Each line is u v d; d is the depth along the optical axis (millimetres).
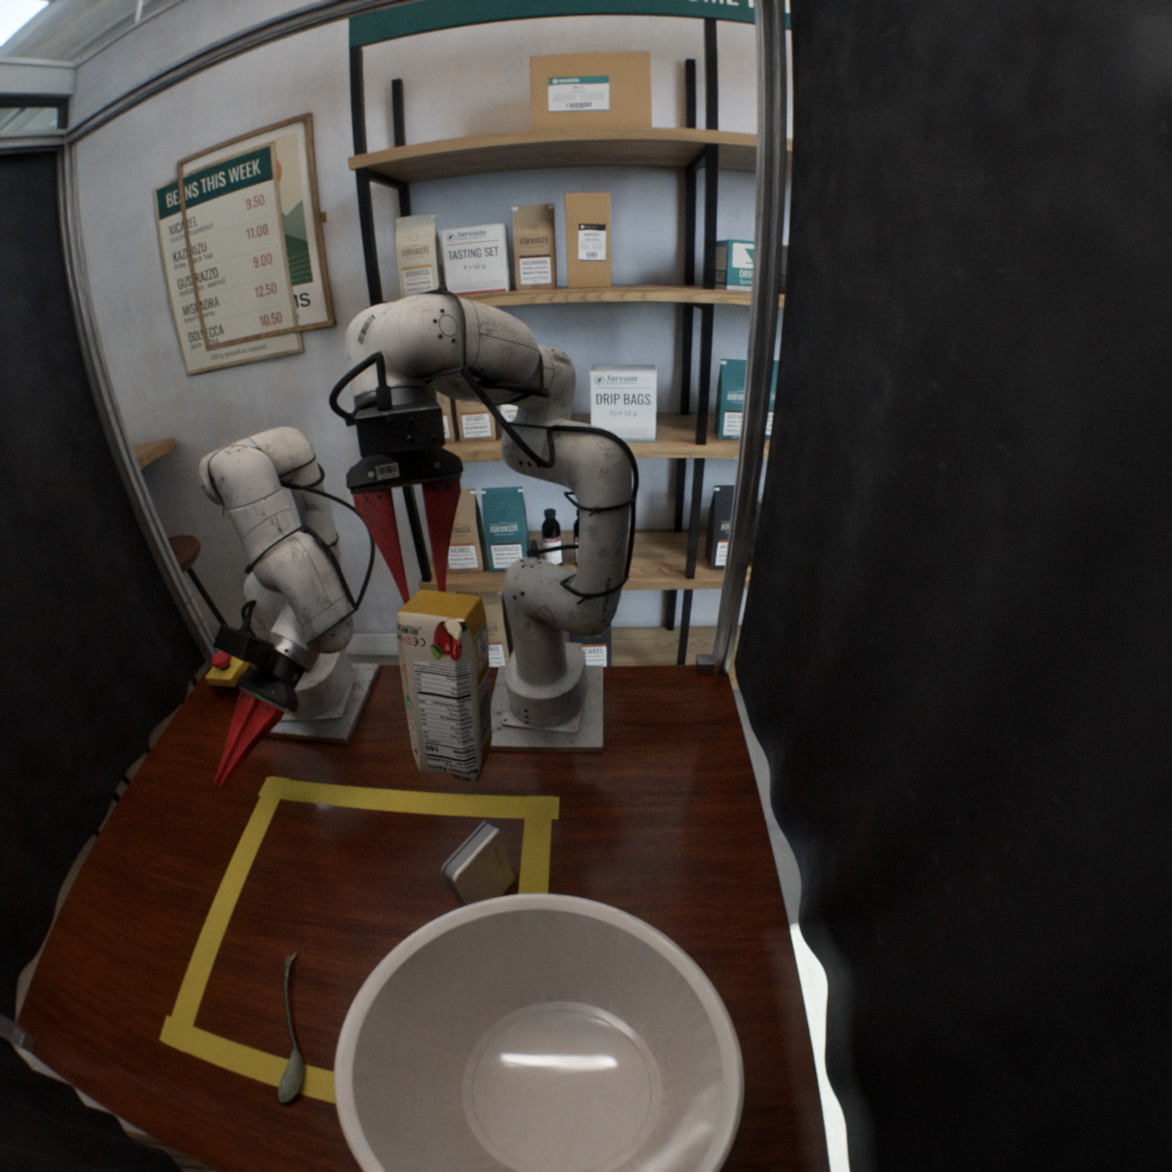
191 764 750
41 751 520
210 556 1818
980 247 248
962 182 240
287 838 655
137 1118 260
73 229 463
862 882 420
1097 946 147
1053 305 199
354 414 415
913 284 323
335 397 368
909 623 394
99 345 593
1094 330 170
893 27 236
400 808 714
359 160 859
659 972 346
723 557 1492
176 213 1082
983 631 283
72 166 404
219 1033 401
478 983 406
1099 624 197
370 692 918
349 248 1229
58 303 514
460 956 370
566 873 634
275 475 597
